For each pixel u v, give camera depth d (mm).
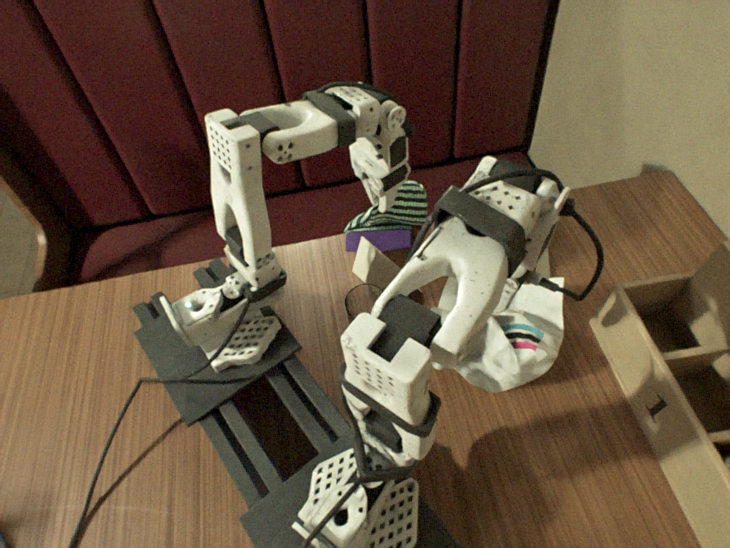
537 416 534
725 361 496
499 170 338
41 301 672
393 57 939
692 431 439
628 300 512
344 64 932
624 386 539
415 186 652
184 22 831
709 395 527
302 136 409
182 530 495
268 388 575
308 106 450
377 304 291
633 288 524
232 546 484
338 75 945
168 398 577
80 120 920
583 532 469
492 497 492
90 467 538
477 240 311
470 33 933
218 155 412
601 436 518
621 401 538
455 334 274
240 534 489
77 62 847
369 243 618
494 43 956
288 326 622
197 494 514
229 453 495
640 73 756
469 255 305
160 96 914
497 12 913
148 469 532
